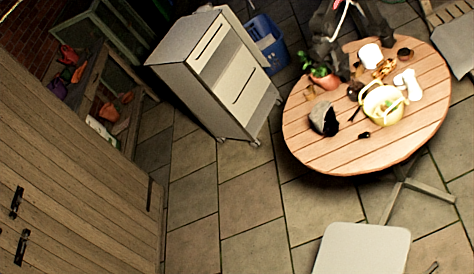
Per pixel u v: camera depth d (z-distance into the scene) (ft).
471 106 6.593
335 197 7.193
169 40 8.241
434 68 4.634
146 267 8.114
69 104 9.395
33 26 11.104
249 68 8.594
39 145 6.887
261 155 8.931
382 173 6.659
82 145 8.003
